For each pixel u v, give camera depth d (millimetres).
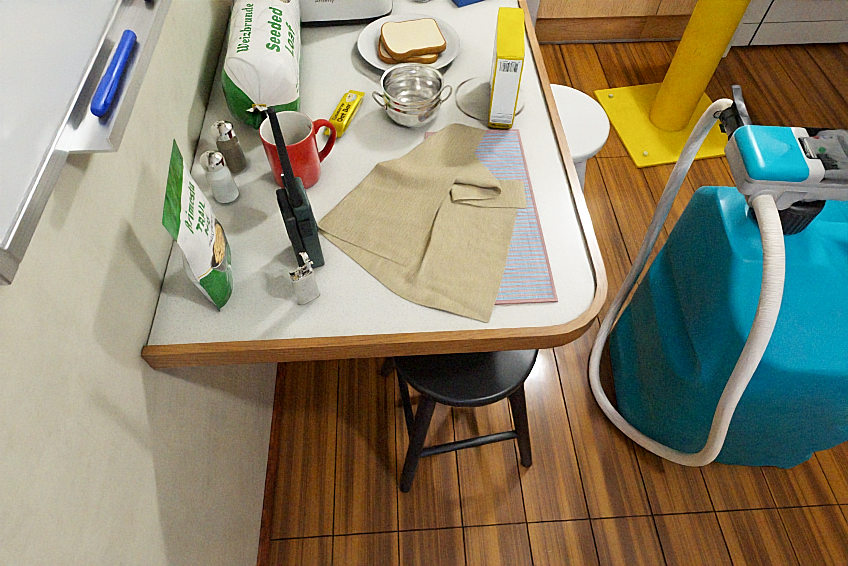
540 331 722
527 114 980
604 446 1392
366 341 710
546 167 906
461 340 716
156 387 739
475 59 1070
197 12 960
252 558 1143
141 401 696
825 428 1132
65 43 548
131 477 664
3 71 460
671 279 1214
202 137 934
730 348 967
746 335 929
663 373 1176
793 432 1162
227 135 826
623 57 2326
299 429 1405
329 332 726
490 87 949
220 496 967
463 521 1288
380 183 875
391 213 841
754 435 1191
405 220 834
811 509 1316
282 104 902
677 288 1180
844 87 2228
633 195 1881
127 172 686
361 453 1373
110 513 615
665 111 1995
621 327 1474
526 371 1016
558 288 771
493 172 892
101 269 617
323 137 938
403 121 933
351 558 1241
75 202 574
